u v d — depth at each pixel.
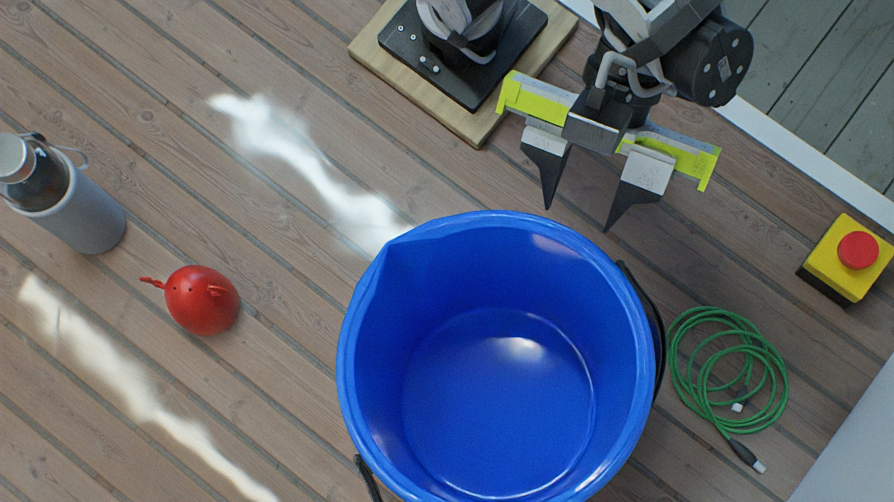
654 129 0.887
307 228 1.229
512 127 1.250
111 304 1.214
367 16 1.283
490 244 0.997
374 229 1.227
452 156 1.244
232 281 1.217
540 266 1.034
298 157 1.247
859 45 2.182
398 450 1.043
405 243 0.953
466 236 0.967
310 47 1.276
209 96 1.265
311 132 1.254
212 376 1.195
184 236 1.230
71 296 1.217
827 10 2.199
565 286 1.050
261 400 1.188
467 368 1.183
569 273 1.008
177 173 1.246
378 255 0.948
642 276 1.209
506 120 1.252
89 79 1.272
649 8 0.819
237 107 1.262
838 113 2.152
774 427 1.170
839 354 1.186
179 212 1.236
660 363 1.049
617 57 0.785
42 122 1.262
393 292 0.986
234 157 1.249
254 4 1.289
